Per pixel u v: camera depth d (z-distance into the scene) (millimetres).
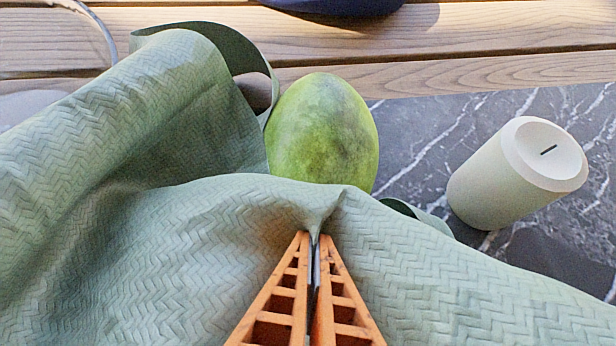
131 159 190
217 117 215
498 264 103
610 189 278
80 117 132
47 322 136
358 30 330
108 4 308
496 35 352
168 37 179
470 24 355
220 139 218
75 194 138
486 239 244
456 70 321
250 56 261
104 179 184
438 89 307
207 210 127
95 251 155
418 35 337
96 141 136
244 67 275
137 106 150
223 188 133
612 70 348
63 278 151
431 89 306
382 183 254
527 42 353
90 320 126
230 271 119
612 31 379
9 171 113
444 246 110
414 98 297
